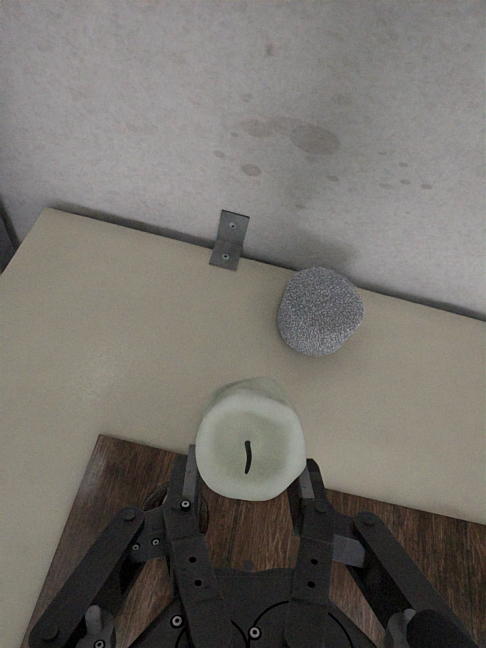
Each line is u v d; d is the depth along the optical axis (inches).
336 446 14.12
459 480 14.22
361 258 17.30
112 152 15.29
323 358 15.78
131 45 12.13
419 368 16.28
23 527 11.42
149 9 11.28
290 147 13.88
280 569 6.04
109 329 14.91
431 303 18.71
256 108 13.01
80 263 16.12
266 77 12.21
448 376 16.32
